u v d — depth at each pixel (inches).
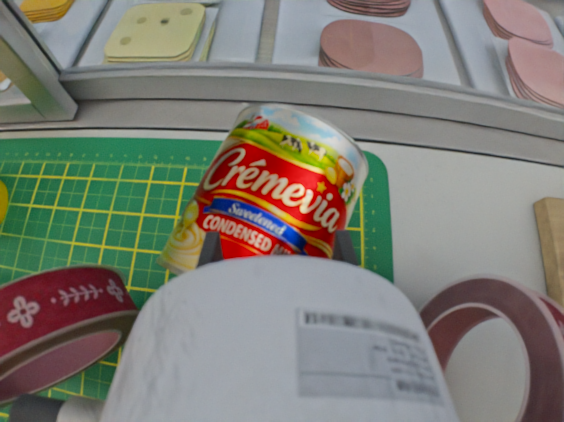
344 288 2.36
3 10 5.86
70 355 6.10
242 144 5.43
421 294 7.67
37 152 8.72
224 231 4.74
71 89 8.83
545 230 7.98
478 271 7.90
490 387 6.80
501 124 9.26
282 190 4.96
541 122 8.78
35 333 3.54
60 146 8.80
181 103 9.52
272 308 2.11
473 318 6.07
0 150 8.74
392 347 1.99
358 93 8.78
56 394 6.34
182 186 8.42
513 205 8.63
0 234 7.72
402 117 9.57
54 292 4.06
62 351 6.07
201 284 2.44
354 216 8.25
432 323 6.18
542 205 8.18
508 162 9.17
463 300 5.71
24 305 3.67
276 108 5.53
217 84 8.76
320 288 2.31
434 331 6.32
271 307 2.12
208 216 4.94
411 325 2.34
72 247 7.71
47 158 8.65
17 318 3.52
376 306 2.29
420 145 9.30
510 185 8.87
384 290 2.54
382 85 8.46
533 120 8.76
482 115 9.00
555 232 7.63
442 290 7.71
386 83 8.50
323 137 5.34
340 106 9.43
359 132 9.30
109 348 6.14
